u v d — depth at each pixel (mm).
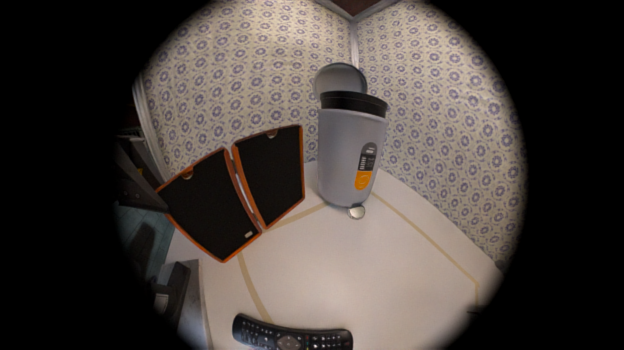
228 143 275
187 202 62
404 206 283
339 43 204
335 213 276
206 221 94
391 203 299
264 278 126
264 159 170
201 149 206
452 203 174
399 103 279
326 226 244
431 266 94
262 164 170
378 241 201
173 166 124
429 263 104
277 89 273
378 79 288
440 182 226
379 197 324
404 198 315
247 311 52
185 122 111
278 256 174
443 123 149
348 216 268
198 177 77
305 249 194
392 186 374
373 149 192
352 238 215
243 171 143
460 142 108
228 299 55
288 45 155
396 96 272
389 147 414
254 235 194
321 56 242
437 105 137
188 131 136
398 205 289
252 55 127
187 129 129
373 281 123
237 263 134
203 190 87
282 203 245
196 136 170
